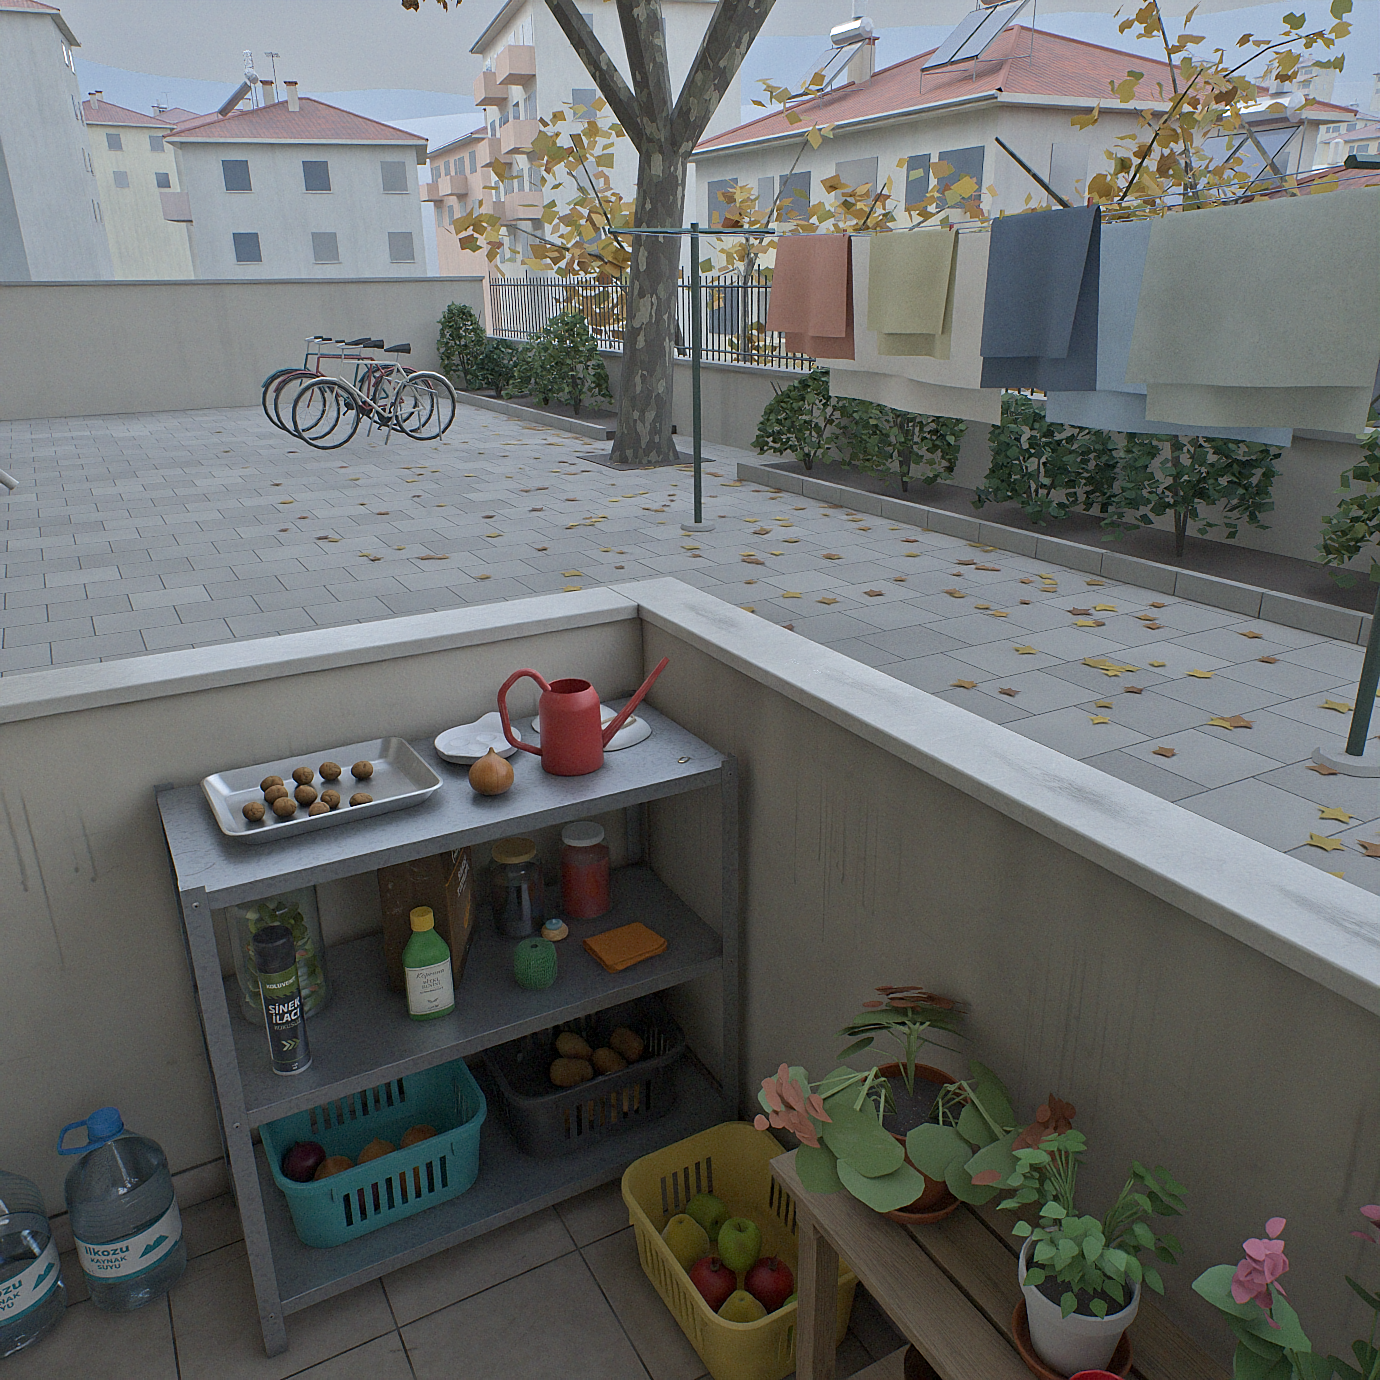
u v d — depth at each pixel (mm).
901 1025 1572
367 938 2173
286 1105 1757
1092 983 1361
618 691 2310
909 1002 1596
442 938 1964
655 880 2360
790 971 2011
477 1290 1995
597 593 2327
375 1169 1929
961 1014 1598
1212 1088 1232
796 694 1797
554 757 1931
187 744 1931
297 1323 1941
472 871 2158
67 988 1958
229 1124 1718
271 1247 1966
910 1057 1491
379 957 2112
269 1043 1799
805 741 1828
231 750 1970
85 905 1931
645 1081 2182
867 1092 1437
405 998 1990
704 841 2221
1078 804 1380
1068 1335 1209
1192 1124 1266
